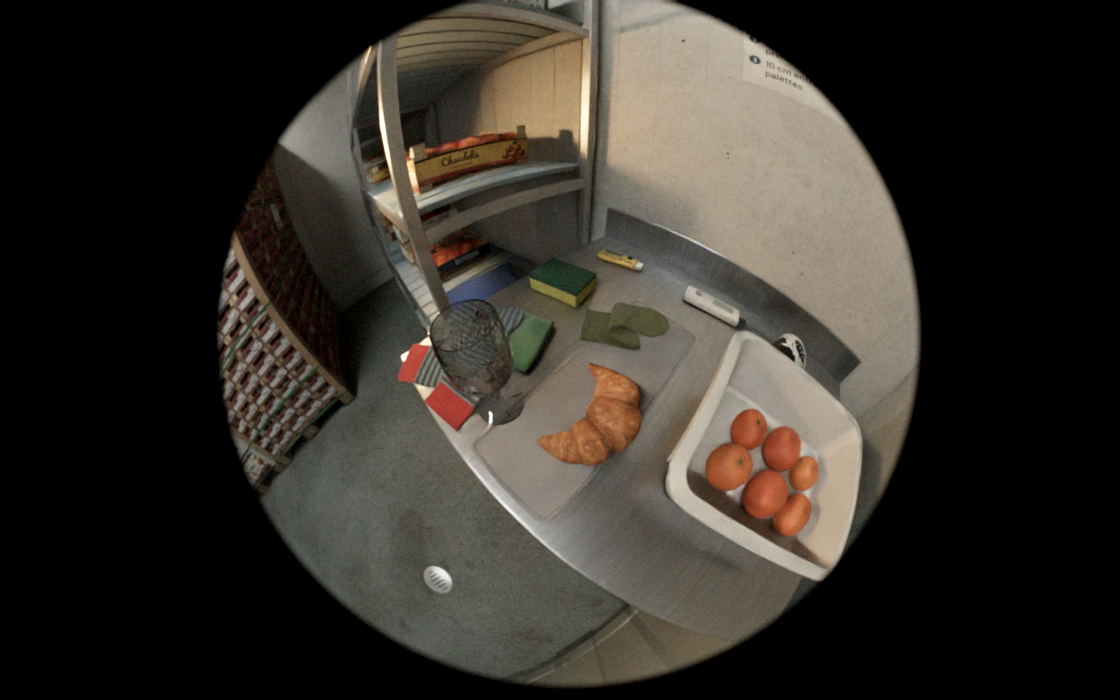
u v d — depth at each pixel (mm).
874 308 175
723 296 443
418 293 817
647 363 329
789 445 180
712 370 321
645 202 483
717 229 400
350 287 1648
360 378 1219
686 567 149
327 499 632
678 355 339
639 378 313
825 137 110
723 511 184
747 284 393
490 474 227
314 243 1116
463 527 756
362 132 659
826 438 183
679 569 149
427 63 244
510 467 234
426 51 176
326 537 460
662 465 236
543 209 725
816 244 247
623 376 264
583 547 177
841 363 268
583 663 233
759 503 150
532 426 268
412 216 279
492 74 428
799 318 328
